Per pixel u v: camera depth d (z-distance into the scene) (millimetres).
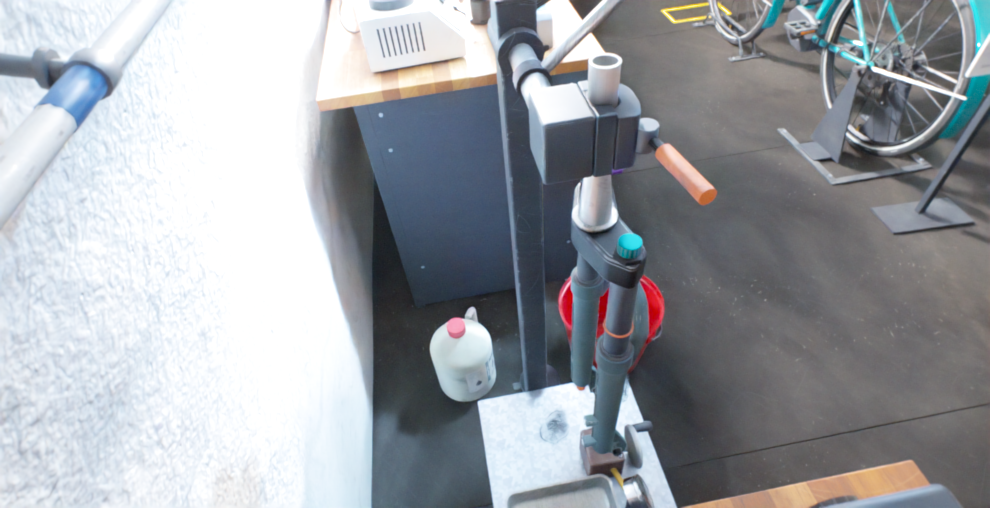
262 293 879
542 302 1021
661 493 1070
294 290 1091
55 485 373
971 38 1657
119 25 355
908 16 3088
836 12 2181
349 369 1398
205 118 696
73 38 388
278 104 1181
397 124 1328
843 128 2126
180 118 604
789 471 1365
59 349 372
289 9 1404
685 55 2977
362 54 1380
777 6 2567
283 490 870
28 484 344
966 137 1719
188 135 630
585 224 594
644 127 493
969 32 1658
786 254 1883
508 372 1638
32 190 340
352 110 2141
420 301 1823
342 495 1139
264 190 1000
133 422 483
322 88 1266
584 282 768
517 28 632
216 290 690
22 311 335
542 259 934
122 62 342
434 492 1401
